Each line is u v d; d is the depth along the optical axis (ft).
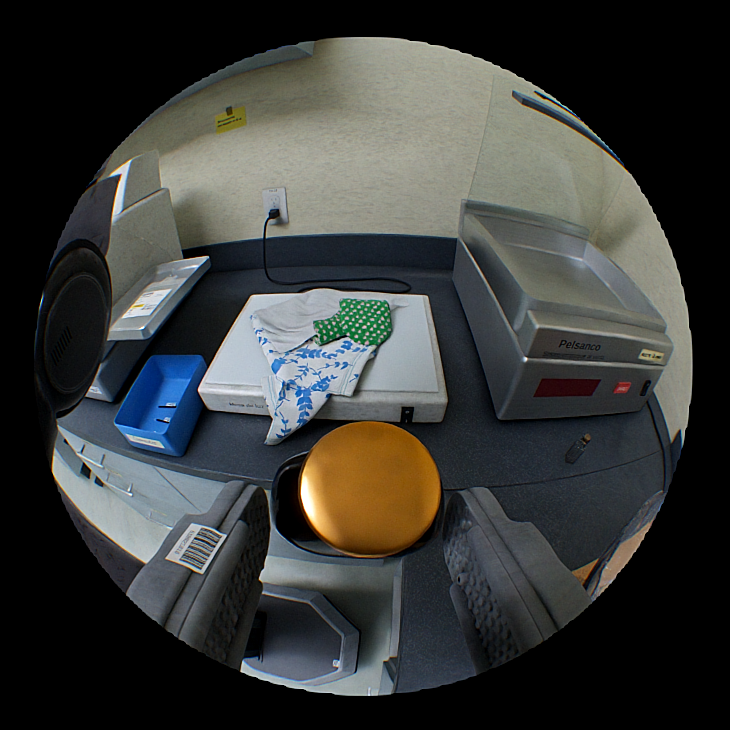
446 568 1.048
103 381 1.519
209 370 1.624
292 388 1.492
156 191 1.818
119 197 1.387
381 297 2.078
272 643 1.999
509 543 0.180
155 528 3.549
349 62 1.524
